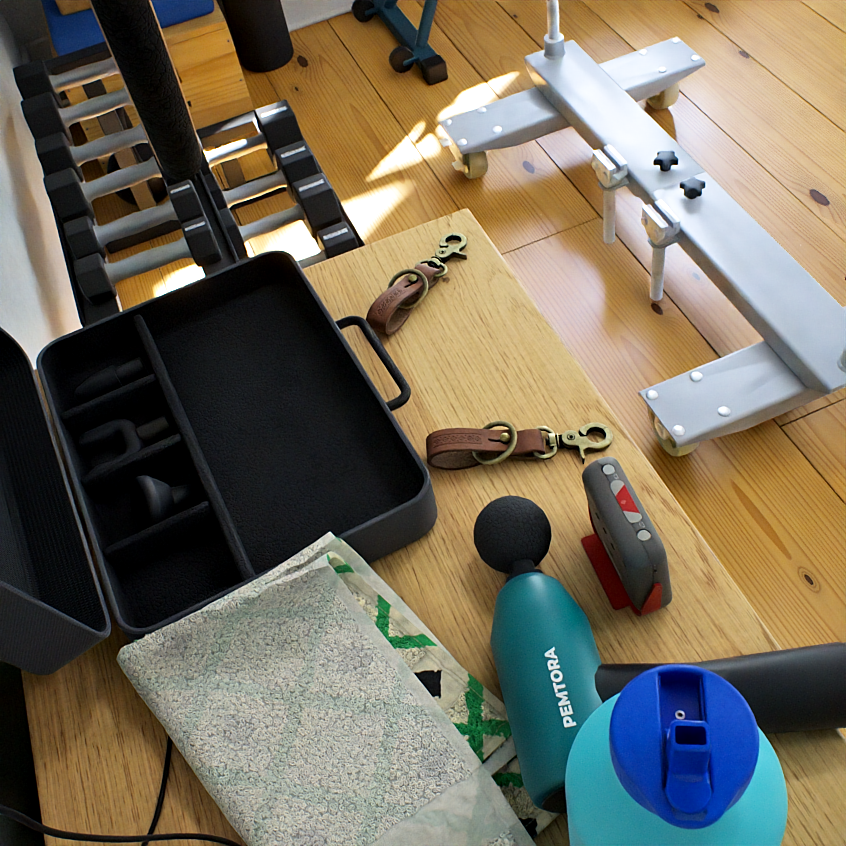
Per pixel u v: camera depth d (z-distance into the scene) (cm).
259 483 72.9
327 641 63.7
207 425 77.1
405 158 238.9
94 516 70.7
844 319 163.2
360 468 72.6
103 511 73.1
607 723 41.2
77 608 63.9
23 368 78.2
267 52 266.3
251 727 59.9
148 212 153.9
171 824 59.2
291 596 62.9
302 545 69.0
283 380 79.1
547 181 226.5
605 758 39.8
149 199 224.0
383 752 58.7
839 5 255.6
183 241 148.0
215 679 62.5
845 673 55.1
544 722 54.1
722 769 35.0
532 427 74.4
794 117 229.5
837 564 157.7
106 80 230.8
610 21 264.9
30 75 177.2
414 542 69.4
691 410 161.8
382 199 230.3
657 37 257.3
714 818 34.2
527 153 233.9
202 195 162.3
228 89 243.1
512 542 62.7
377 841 55.4
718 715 36.2
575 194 222.4
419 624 64.5
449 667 61.9
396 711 60.1
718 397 162.7
